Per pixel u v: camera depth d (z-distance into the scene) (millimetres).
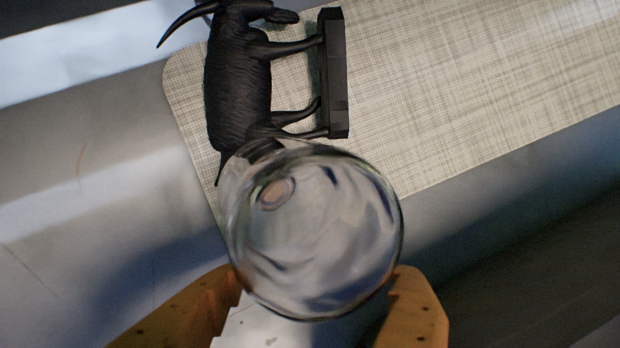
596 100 280
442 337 82
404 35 250
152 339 83
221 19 197
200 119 221
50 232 205
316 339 233
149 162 217
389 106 246
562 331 140
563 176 274
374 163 242
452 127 255
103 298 209
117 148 214
